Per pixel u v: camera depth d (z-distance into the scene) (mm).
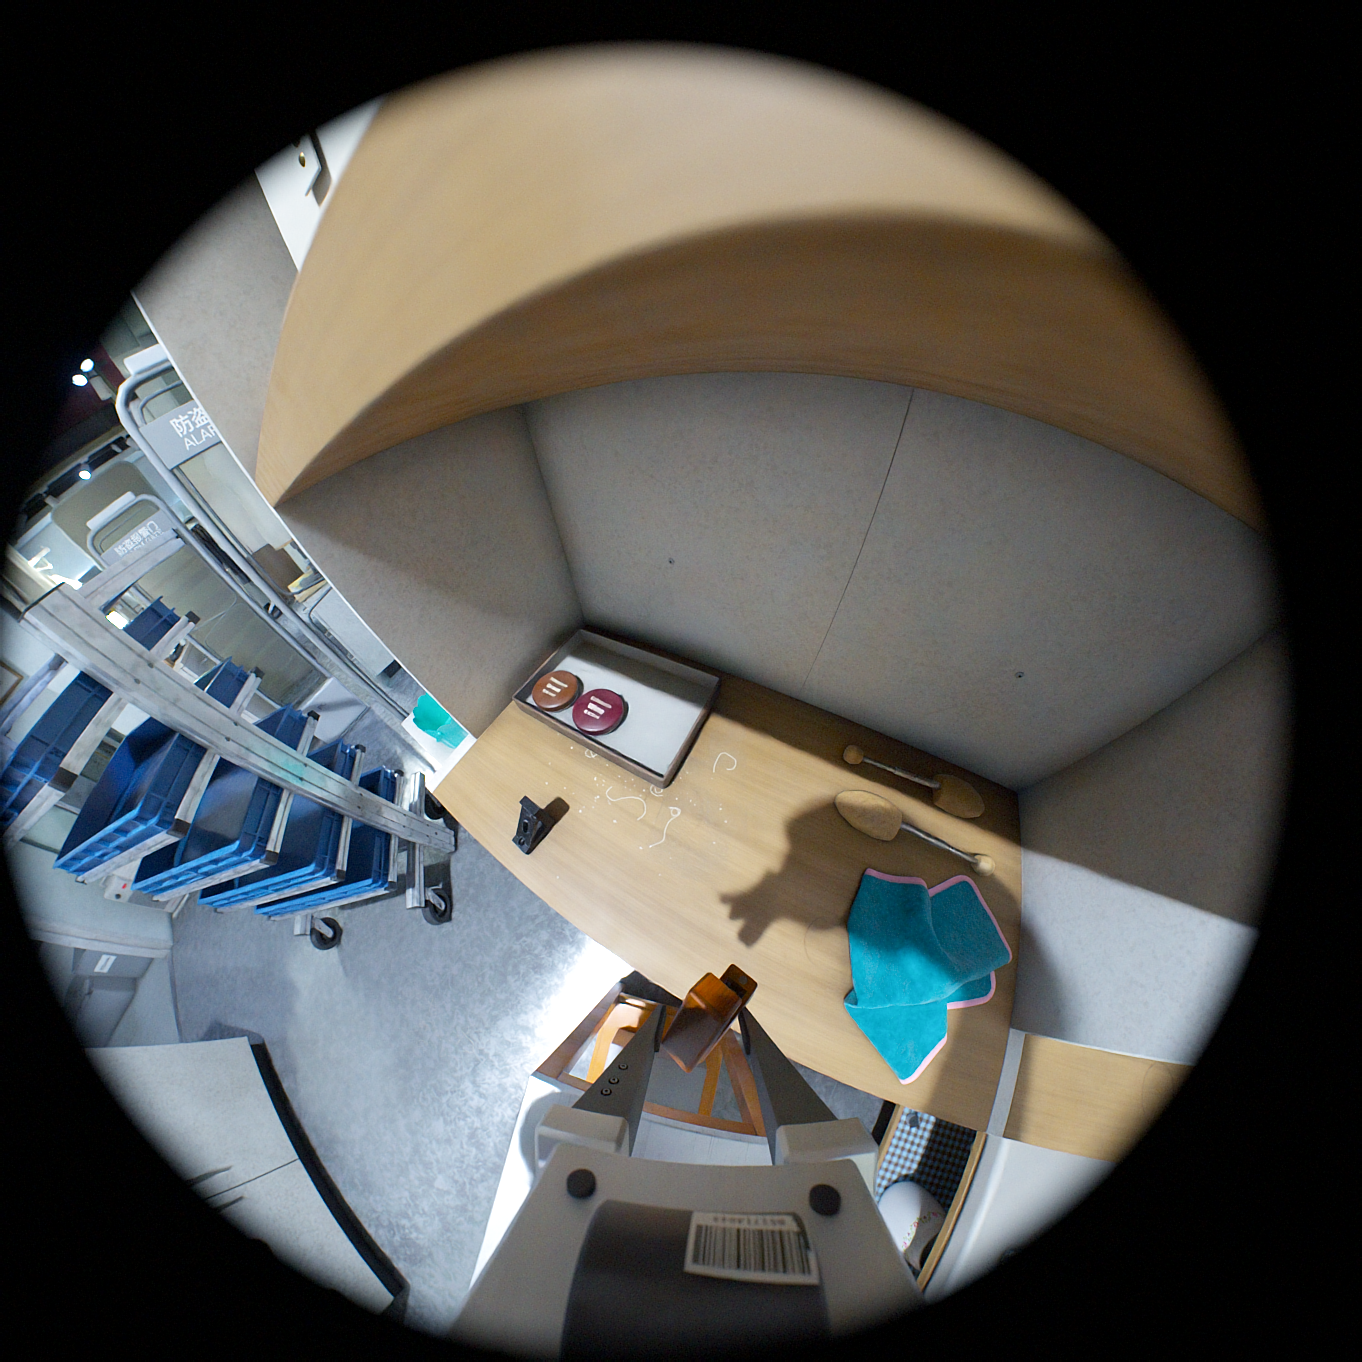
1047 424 89
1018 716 221
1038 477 110
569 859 311
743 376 172
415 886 781
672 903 275
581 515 363
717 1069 508
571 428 272
